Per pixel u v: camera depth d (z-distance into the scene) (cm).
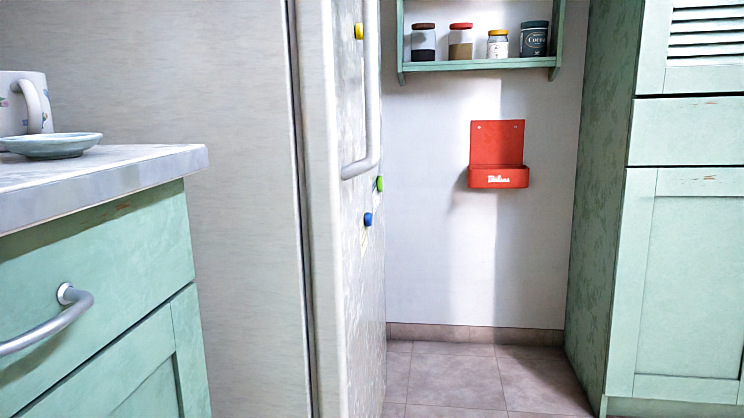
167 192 62.9
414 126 170.2
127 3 72.4
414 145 171.8
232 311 82.5
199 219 79.2
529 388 157.3
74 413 47.6
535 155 166.8
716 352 129.6
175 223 64.8
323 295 79.4
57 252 45.2
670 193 120.9
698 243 123.6
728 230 121.8
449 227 177.2
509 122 164.9
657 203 122.6
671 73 114.4
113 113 76.9
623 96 123.4
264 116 73.6
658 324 130.0
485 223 175.0
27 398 42.2
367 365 107.4
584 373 154.5
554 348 181.0
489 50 153.9
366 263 104.6
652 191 121.3
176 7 71.5
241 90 73.1
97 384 50.6
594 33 147.7
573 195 168.3
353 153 88.0
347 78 81.8
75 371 48.2
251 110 73.6
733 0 109.6
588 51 153.4
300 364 83.2
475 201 173.6
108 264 52.0
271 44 70.8
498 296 181.0
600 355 139.2
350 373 87.0
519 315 181.6
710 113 115.3
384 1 161.7
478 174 161.1
